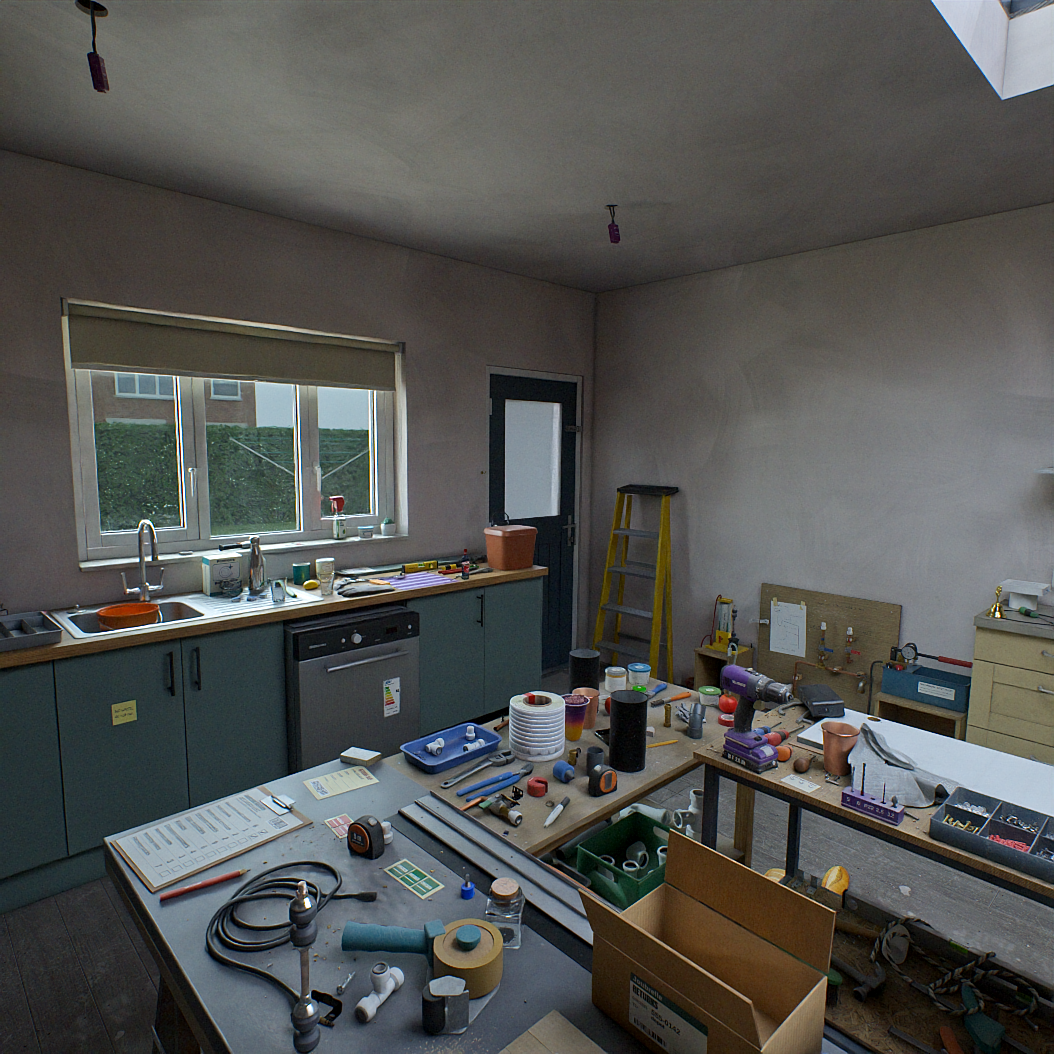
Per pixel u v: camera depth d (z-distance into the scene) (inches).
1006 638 109.02
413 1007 38.24
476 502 166.84
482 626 139.43
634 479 184.08
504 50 72.90
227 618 104.57
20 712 88.46
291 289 130.40
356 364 143.72
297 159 101.55
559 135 92.73
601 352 188.94
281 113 87.41
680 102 83.48
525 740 74.45
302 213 125.42
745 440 159.75
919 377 132.31
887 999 66.51
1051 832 55.71
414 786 62.93
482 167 103.71
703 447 167.99
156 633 97.29
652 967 34.73
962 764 66.34
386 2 65.19
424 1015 36.30
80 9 66.88
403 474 153.33
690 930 41.32
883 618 139.84
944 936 72.31
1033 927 90.59
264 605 113.35
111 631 96.33
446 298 154.97
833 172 104.10
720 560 167.00
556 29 69.12
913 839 55.58
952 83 78.46
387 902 46.97
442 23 68.35
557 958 42.02
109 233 109.34
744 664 159.40
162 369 118.33
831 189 110.94
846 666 146.06
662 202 117.70
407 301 148.08
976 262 124.14
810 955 35.82
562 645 194.85
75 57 75.15
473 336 161.27
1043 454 119.20
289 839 54.30
